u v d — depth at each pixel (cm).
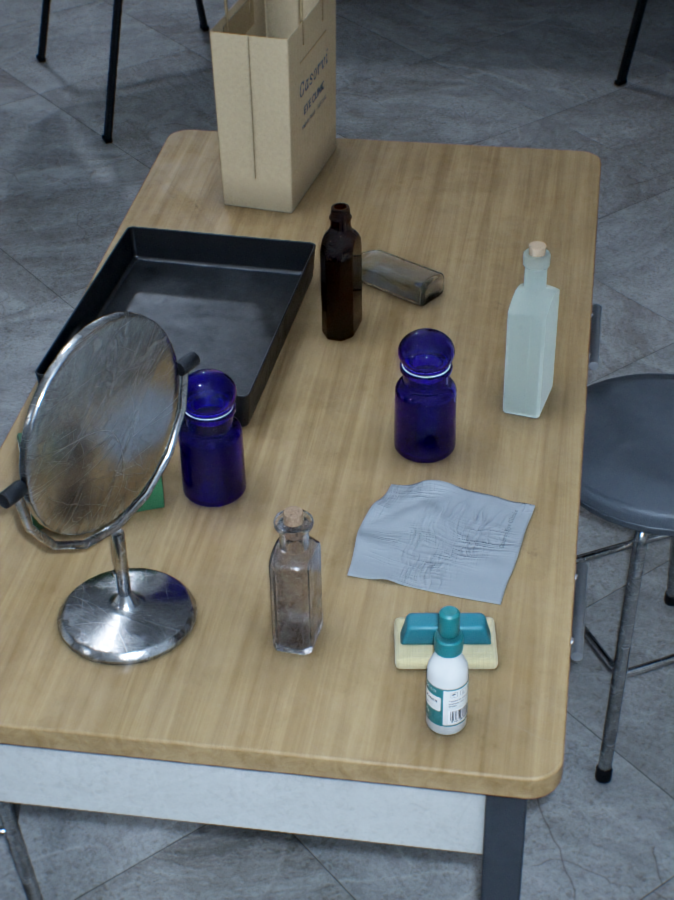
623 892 218.1
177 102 418.0
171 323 190.9
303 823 147.4
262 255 199.5
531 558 156.8
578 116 407.9
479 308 193.3
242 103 205.2
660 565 271.1
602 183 379.2
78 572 156.2
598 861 222.2
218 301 194.7
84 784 148.8
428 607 151.5
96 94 422.6
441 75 428.8
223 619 150.6
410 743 137.9
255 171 210.2
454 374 182.2
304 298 195.7
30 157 394.4
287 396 179.3
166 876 221.3
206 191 217.9
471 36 449.0
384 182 219.2
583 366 183.1
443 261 202.2
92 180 384.3
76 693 143.3
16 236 363.4
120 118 411.0
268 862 222.9
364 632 148.9
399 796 143.4
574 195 215.4
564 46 442.5
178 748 138.8
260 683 143.9
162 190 218.3
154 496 162.7
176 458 170.5
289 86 202.2
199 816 149.0
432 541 158.9
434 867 221.8
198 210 213.7
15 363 322.5
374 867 222.0
